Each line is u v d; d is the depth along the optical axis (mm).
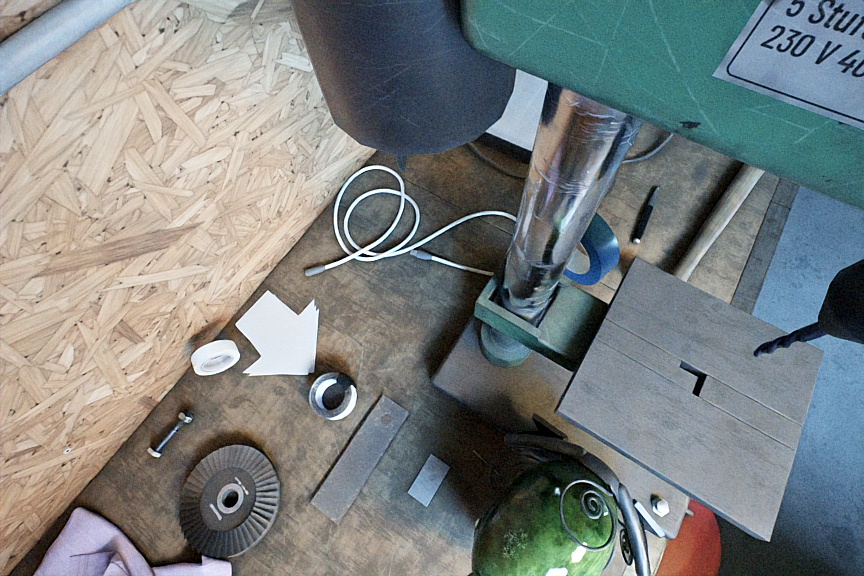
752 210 666
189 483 517
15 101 297
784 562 1208
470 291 626
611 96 130
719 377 348
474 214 673
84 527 503
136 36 340
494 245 655
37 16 285
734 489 315
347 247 663
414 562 490
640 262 393
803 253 1598
